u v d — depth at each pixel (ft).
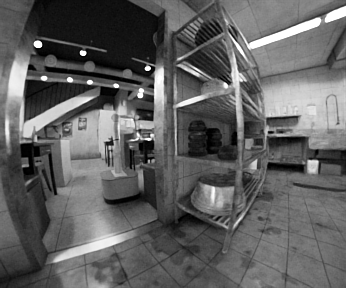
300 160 5.805
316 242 1.230
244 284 1.020
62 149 4.697
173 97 2.876
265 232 2.017
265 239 1.810
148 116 19.061
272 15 2.878
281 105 7.683
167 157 2.797
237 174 1.657
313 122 5.295
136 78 9.700
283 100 7.479
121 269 1.373
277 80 7.578
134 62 8.304
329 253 0.932
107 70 7.824
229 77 3.484
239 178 1.634
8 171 0.840
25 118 7.911
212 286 1.096
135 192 4.286
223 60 2.547
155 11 2.577
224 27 1.520
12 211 0.820
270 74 7.776
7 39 0.650
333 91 4.308
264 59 6.117
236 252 1.689
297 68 5.833
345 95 3.757
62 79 7.203
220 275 1.265
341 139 3.455
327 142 4.083
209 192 2.387
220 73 3.233
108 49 6.192
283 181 4.854
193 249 1.947
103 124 12.992
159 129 2.803
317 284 0.651
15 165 0.991
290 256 1.206
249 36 4.498
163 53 2.607
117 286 1.054
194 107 2.983
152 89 13.099
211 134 2.956
